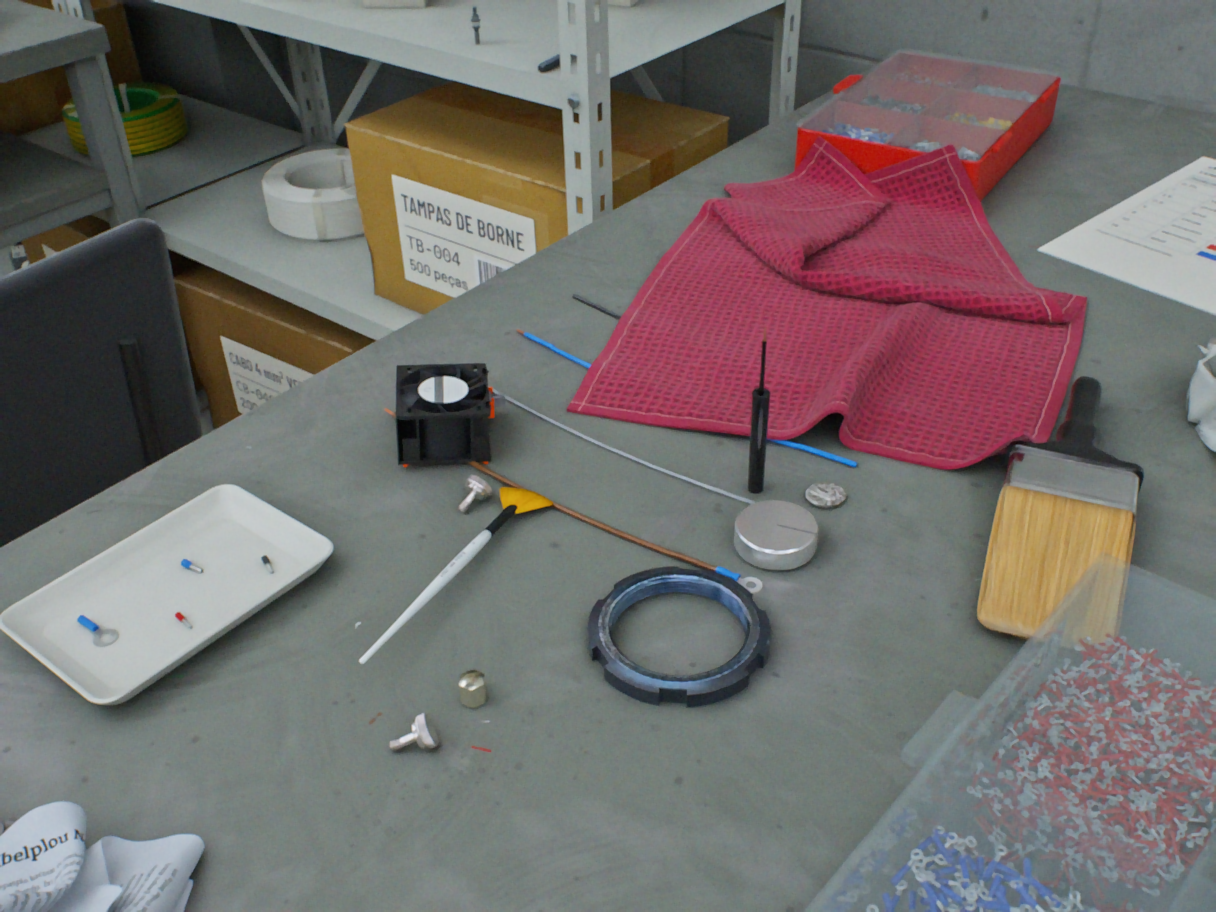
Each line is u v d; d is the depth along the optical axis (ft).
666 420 2.708
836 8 5.302
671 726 1.994
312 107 7.012
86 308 3.652
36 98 7.323
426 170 4.883
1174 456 2.578
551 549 2.370
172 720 2.027
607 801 1.872
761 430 2.405
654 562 2.332
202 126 7.381
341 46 4.586
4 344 3.463
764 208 3.550
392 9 4.694
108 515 2.488
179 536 2.399
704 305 3.150
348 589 2.287
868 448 2.610
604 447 2.643
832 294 3.184
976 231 3.476
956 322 3.049
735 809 1.855
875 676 2.076
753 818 1.841
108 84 5.974
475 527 2.431
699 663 2.109
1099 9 4.618
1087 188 3.727
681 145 4.808
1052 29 4.763
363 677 2.099
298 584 2.301
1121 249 3.372
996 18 4.882
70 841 1.719
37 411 3.655
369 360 2.974
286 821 1.854
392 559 2.355
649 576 2.239
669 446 2.648
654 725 1.996
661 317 3.096
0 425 3.564
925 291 3.060
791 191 3.716
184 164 6.885
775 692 2.050
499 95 5.309
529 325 3.100
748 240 3.368
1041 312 3.002
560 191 4.493
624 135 4.883
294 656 2.144
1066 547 2.247
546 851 1.800
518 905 1.727
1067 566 2.211
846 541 2.371
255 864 1.792
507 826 1.838
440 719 2.017
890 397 2.763
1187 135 4.065
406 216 5.099
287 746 1.976
